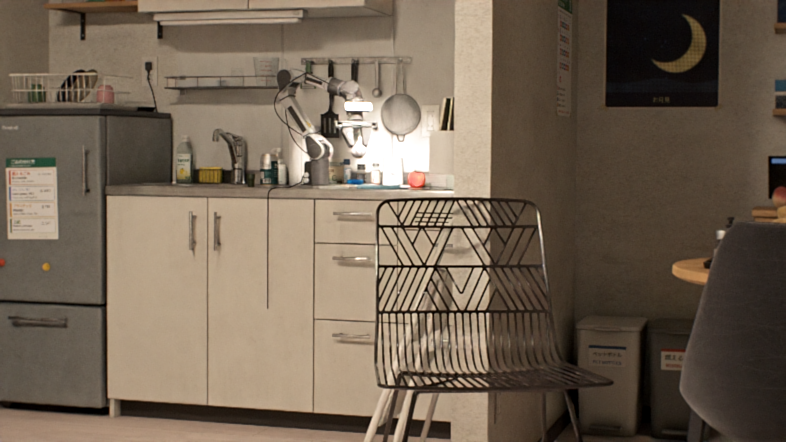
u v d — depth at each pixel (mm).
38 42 5471
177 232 4773
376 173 5096
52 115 4945
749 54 4751
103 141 4848
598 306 4947
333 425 4711
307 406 4661
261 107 5286
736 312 2511
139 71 5437
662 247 4870
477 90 3559
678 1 4813
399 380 3278
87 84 5165
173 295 4789
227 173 5323
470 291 3589
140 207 4810
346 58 5170
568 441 4573
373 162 5164
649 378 4905
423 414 4542
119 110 4958
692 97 4814
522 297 4018
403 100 5118
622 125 4891
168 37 5393
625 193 4900
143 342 4831
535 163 4171
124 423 4810
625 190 4899
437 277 3703
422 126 5094
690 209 4835
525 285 4059
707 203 4817
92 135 4830
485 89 3553
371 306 4577
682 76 4821
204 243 4745
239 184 5209
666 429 4596
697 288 4841
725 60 4776
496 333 3677
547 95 4345
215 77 5158
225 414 4828
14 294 4953
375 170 5096
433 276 3637
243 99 5306
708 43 4789
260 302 4694
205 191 4723
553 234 4510
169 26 5390
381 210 4551
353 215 4538
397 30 5112
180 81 5241
